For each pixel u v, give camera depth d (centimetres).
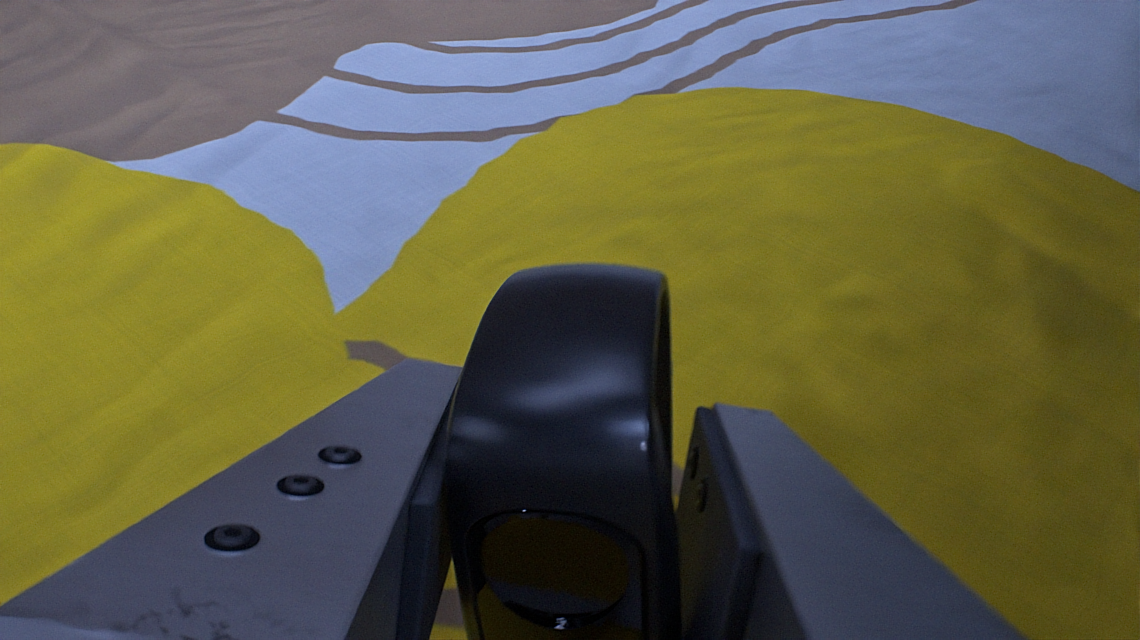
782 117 44.9
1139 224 37.3
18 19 53.7
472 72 48.7
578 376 7.4
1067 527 24.5
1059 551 23.8
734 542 7.6
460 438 7.3
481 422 7.3
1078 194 39.2
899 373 29.5
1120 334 31.3
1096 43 54.0
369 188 38.5
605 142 42.4
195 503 6.5
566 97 46.3
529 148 41.7
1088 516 24.8
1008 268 34.5
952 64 50.9
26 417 27.1
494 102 45.7
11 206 36.7
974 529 24.3
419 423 8.5
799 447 9.4
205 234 35.3
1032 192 39.3
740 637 7.6
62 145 40.2
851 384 29.0
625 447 7.1
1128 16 58.1
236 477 6.9
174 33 52.5
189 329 30.6
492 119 44.1
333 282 32.9
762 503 7.9
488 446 7.2
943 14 57.7
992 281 33.8
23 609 5.1
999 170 40.9
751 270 34.1
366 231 35.7
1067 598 22.6
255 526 6.3
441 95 46.3
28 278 32.8
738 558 7.4
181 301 31.8
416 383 9.6
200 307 31.6
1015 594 22.7
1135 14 58.4
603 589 7.8
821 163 41.1
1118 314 32.3
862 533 7.6
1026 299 32.9
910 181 39.9
